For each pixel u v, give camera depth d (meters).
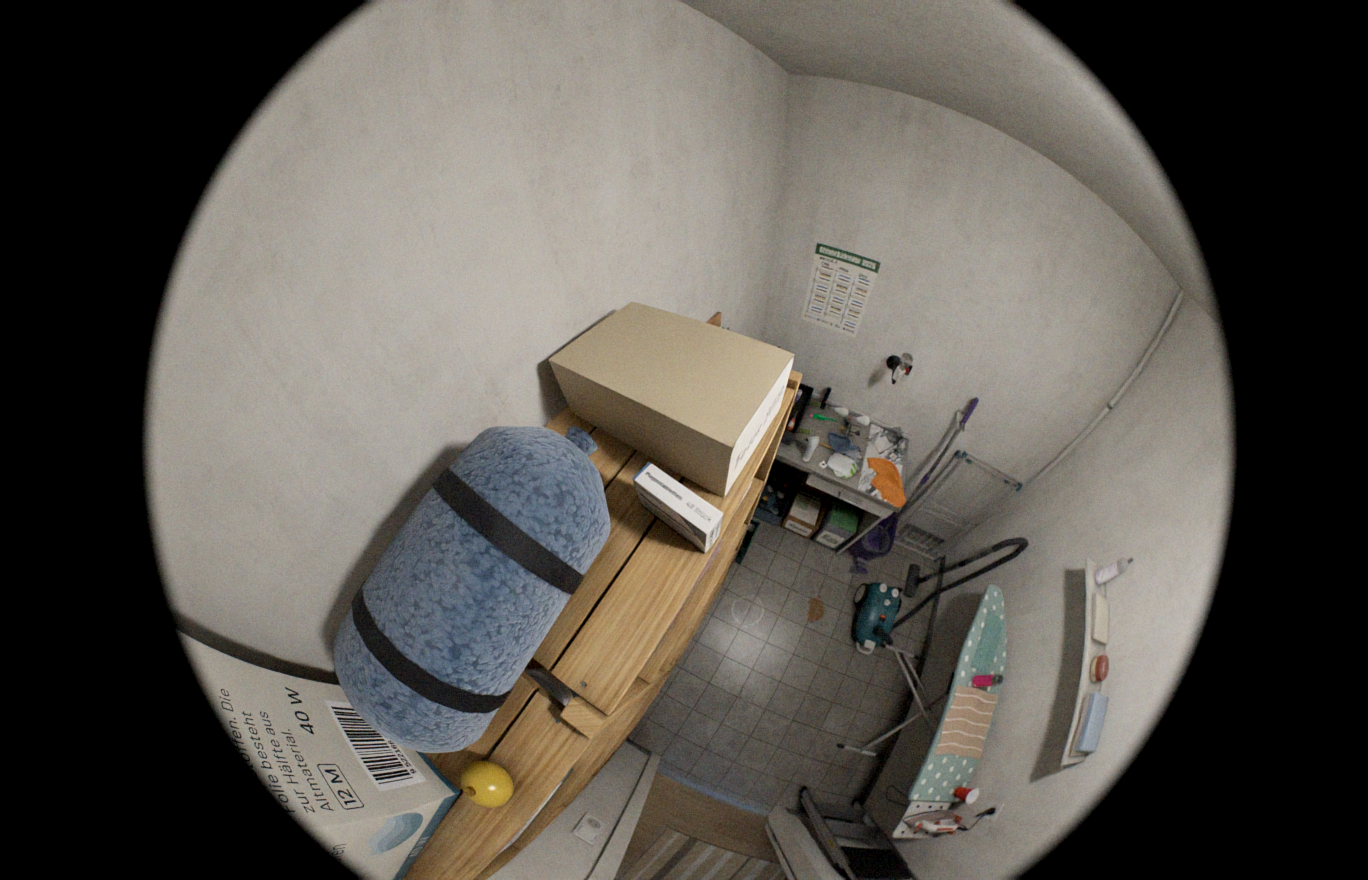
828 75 0.531
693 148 0.503
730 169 0.663
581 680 0.275
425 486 0.339
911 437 1.576
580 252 0.427
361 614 0.138
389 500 0.287
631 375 0.396
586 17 0.143
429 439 0.326
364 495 0.250
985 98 0.217
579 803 0.558
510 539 0.214
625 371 0.401
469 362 0.345
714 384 0.381
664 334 0.453
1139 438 0.370
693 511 0.327
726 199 0.725
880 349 1.341
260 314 0.080
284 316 0.107
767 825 0.882
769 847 0.777
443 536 0.191
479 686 0.170
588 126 0.295
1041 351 0.786
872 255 1.046
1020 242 0.593
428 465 0.335
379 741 0.129
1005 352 0.924
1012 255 0.652
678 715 1.436
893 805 0.685
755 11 0.211
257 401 0.100
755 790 1.087
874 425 1.648
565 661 0.287
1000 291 0.783
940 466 1.573
